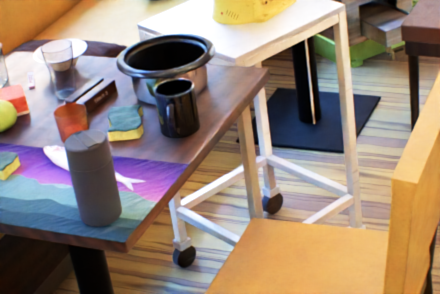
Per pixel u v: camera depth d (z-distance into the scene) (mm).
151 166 2114
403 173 1759
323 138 3623
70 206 2021
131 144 2206
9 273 2787
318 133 3657
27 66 2626
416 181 1738
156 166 2112
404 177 1749
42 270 2931
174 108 2168
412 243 1834
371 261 2231
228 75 2431
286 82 4054
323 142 3599
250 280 2230
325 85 3991
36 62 2640
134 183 2065
